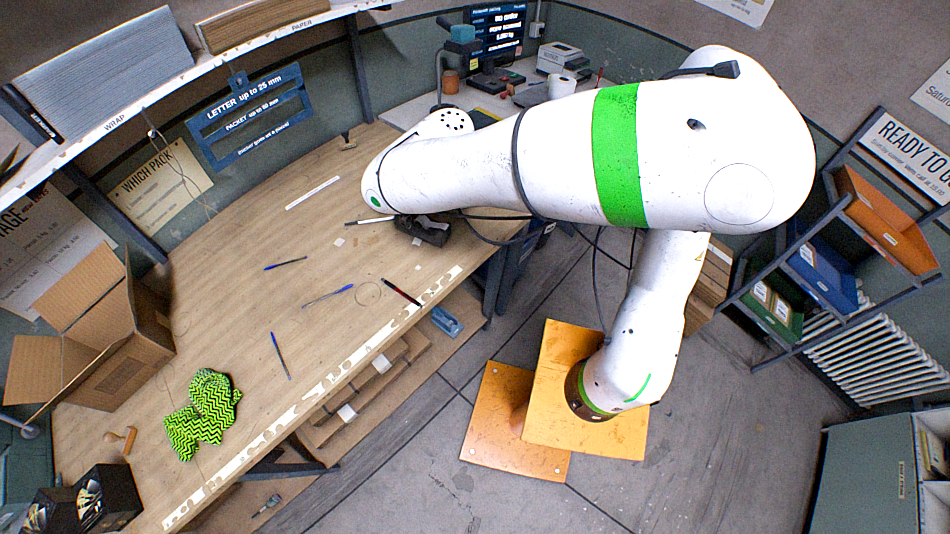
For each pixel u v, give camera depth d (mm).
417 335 1347
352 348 639
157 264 734
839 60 609
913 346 718
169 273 718
